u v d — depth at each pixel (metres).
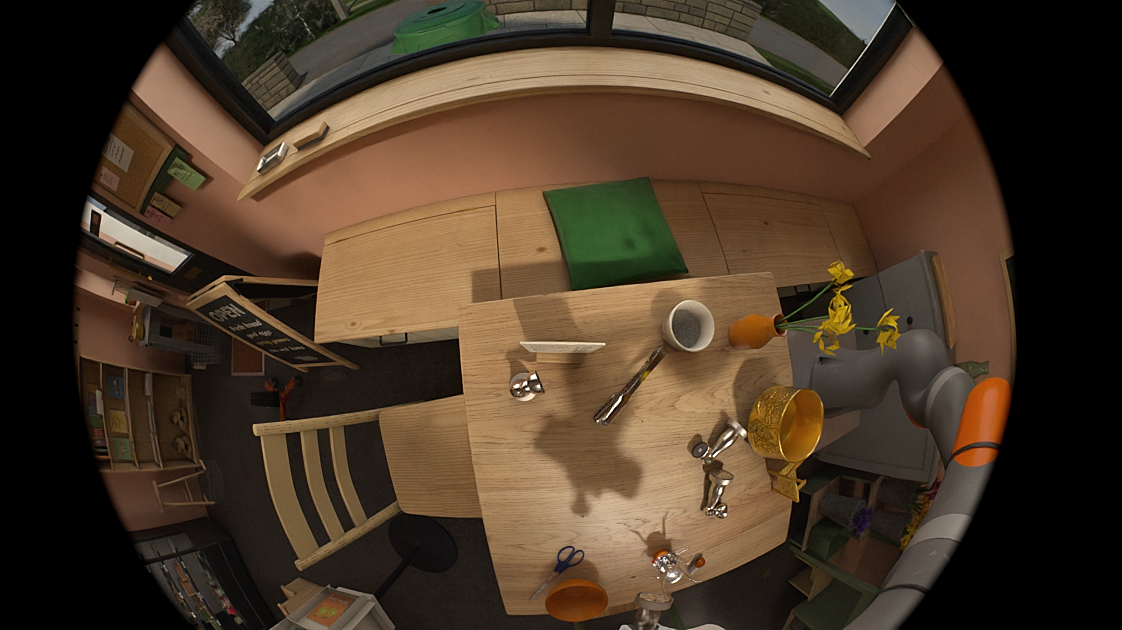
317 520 1.025
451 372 1.209
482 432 0.456
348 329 0.801
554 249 0.833
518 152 0.717
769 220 0.847
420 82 0.489
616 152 0.747
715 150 0.712
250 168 0.476
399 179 0.728
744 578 0.882
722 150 0.707
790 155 0.662
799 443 0.363
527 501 0.428
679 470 0.429
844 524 0.561
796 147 0.613
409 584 0.955
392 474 0.701
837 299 0.199
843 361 0.480
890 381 0.308
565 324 0.492
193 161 0.254
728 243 0.827
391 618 0.869
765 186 0.882
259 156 0.498
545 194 0.832
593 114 0.595
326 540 0.995
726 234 0.835
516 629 0.885
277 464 0.368
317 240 0.914
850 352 0.476
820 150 0.586
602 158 0.773
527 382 0.379
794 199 0.872
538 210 0.864
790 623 0.512
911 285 0.434
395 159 0.642
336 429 0.583
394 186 0.753
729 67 0.505
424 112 0.472
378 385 1.202
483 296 0.809
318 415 1.169
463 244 0.846
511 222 0.857
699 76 0.480
